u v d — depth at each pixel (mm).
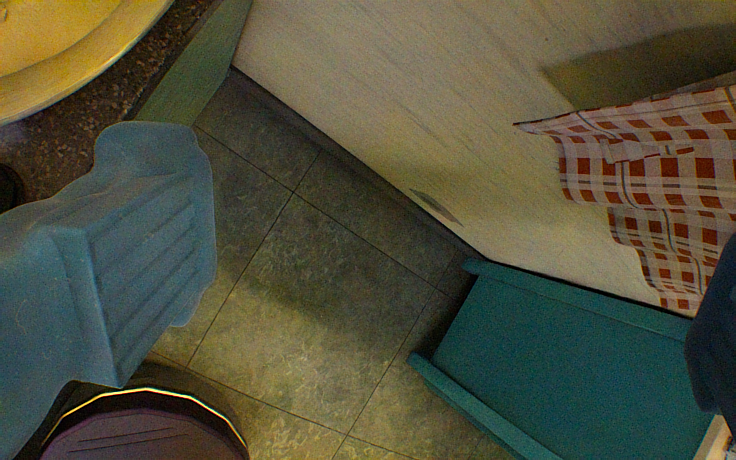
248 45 771
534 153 558
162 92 390
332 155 1171
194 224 76
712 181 265
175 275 69
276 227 1128
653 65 305
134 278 57
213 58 563
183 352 1056
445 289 1388
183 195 70
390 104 678
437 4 393
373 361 1305
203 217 77
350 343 1263
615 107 276
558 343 953
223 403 1022
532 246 940
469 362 1145
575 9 304
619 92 358
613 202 362
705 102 218
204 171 75
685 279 438
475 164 708
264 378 1160
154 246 61
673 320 753
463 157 710
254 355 1141
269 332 1152
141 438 792
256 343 1140
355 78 658
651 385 726
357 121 841
